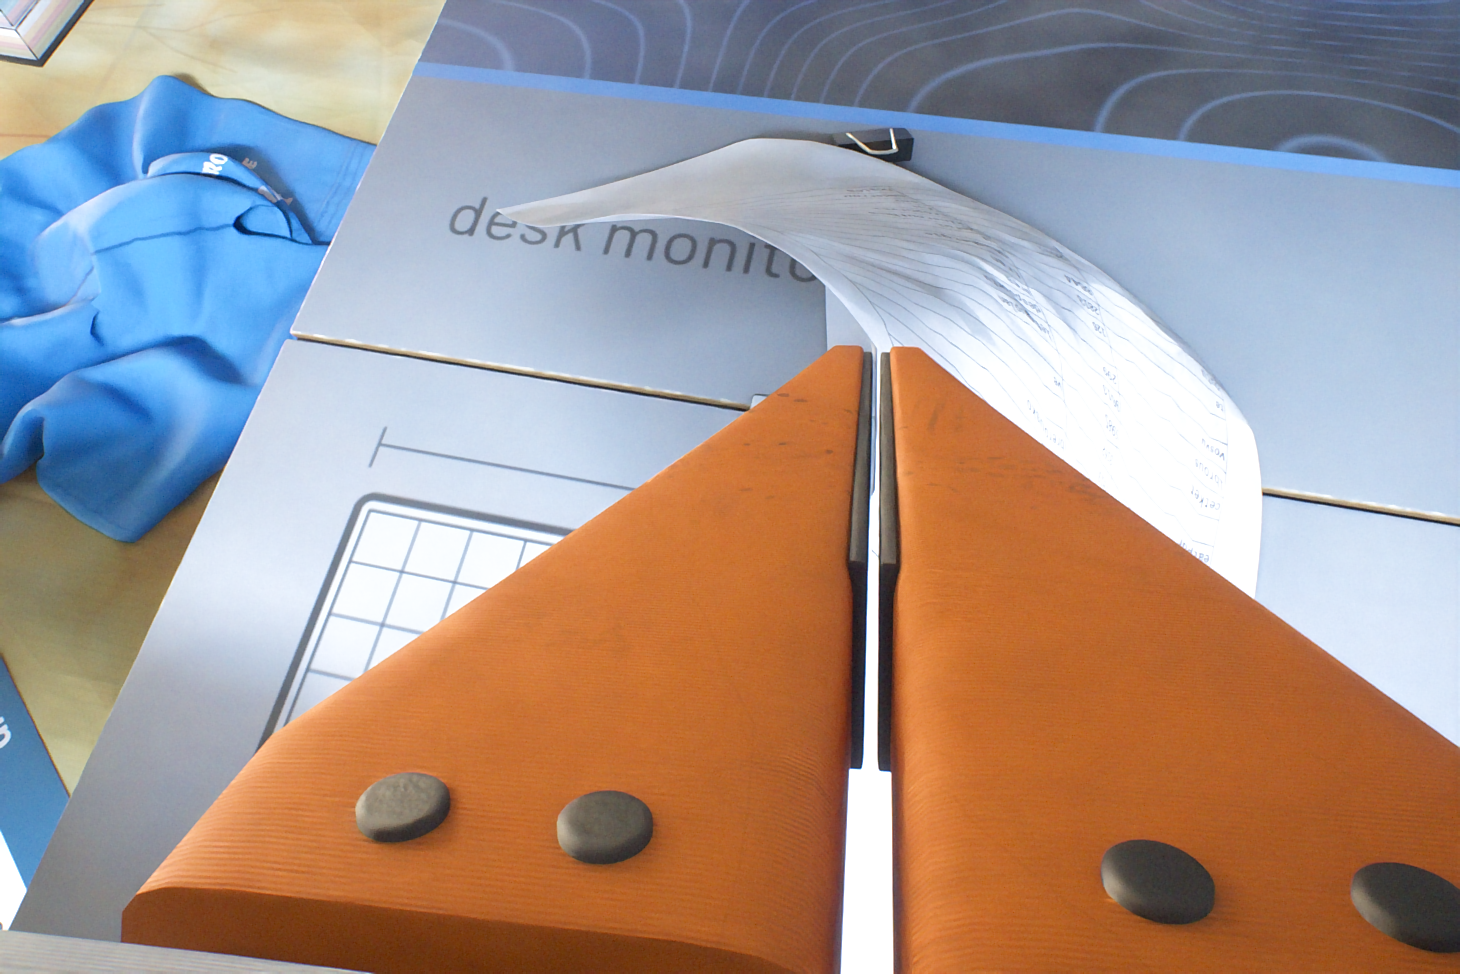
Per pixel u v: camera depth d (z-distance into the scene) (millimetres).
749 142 372
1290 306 347
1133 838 51
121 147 612
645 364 357
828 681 67
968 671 66
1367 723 60
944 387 125
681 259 377
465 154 411
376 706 64
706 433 342
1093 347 266
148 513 485
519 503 336
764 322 361
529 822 54
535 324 369
